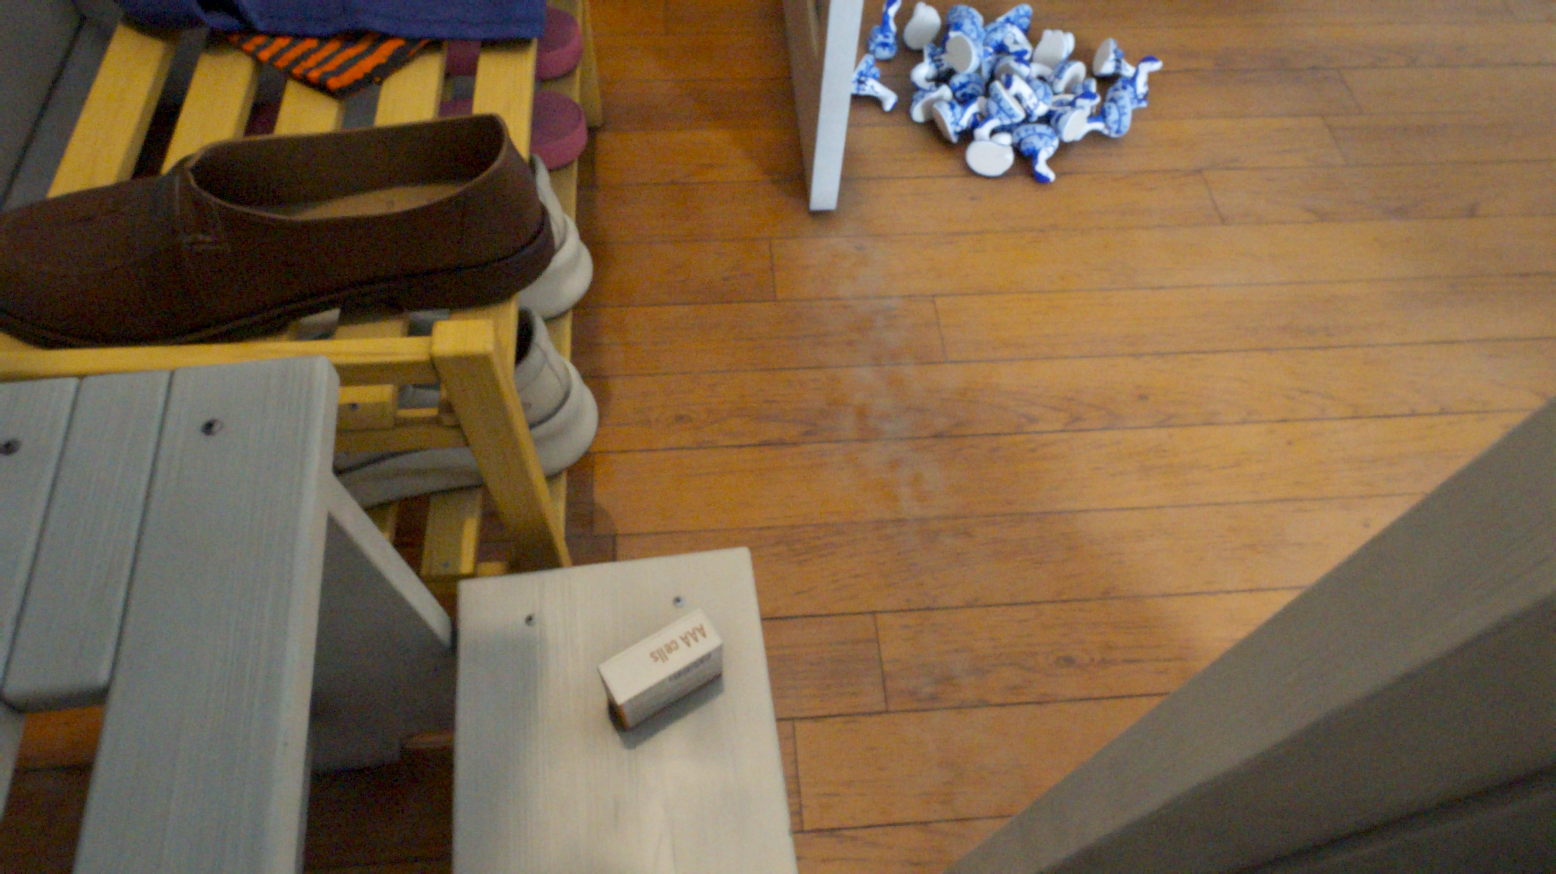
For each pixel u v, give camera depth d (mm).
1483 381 969
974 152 1070
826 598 824
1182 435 922
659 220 1036
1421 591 164
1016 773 755
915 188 1075
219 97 598
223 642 326
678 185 1064
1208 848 292
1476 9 1284
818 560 841
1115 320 991
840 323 975
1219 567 853
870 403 927
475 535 663
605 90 1138
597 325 962
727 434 903
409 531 840
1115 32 1230
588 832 511
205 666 322
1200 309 1002
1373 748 197
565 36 890
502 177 471
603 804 518
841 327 972
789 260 1015
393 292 502
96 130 579
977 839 729
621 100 1130
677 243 1021
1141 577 845
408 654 561
